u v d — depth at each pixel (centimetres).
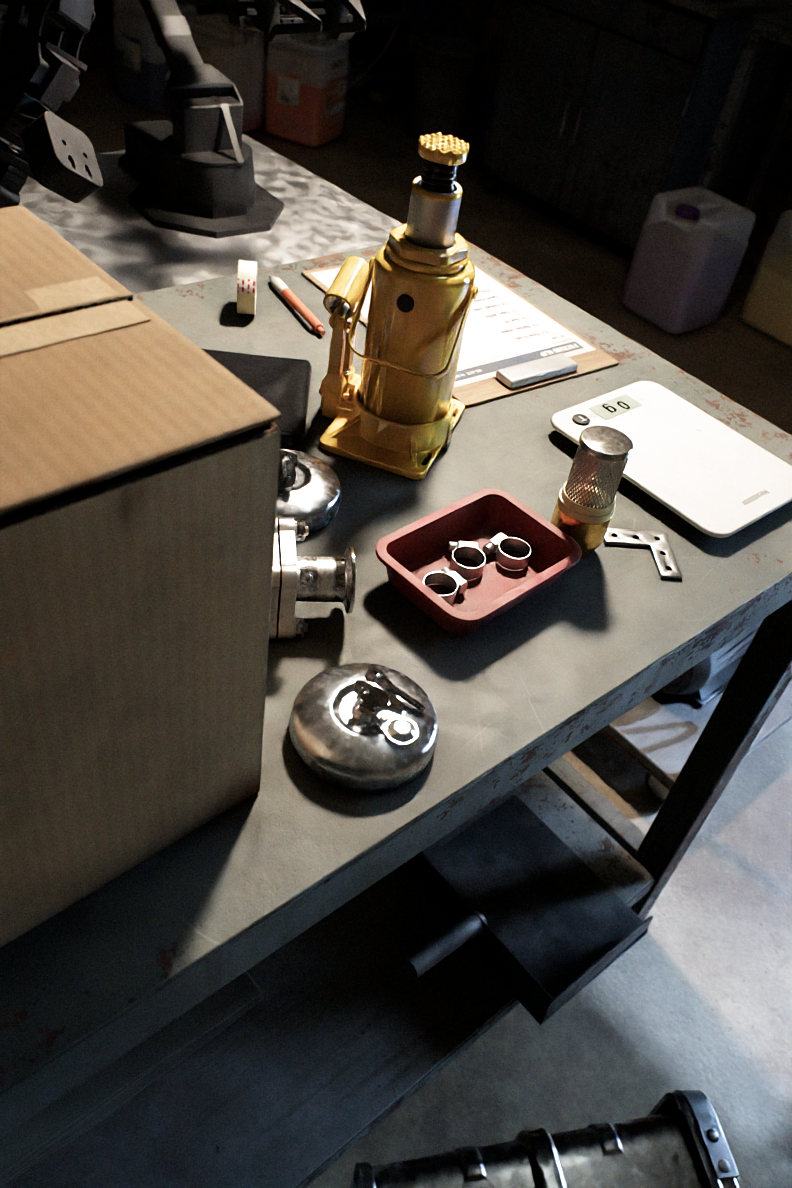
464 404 97.3
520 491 88.2
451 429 91.0
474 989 122.5
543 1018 119.0
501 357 105.6
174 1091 108.6
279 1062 112.5
